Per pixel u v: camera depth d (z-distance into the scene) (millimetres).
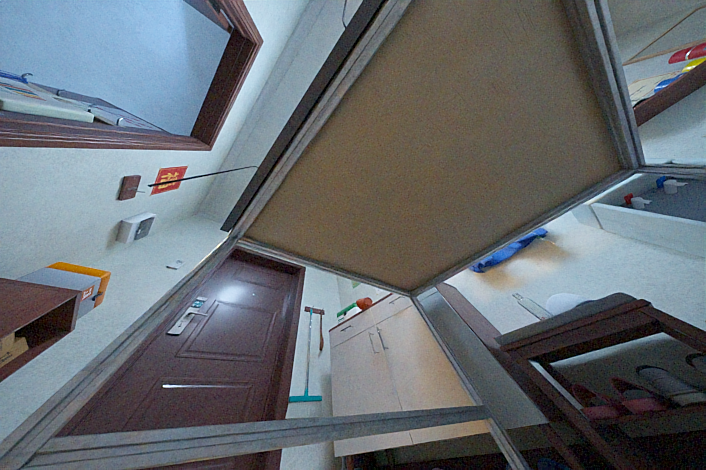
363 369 1077
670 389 458
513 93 476
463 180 626
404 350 961
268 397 1256
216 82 1232
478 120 509
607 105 510
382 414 393
